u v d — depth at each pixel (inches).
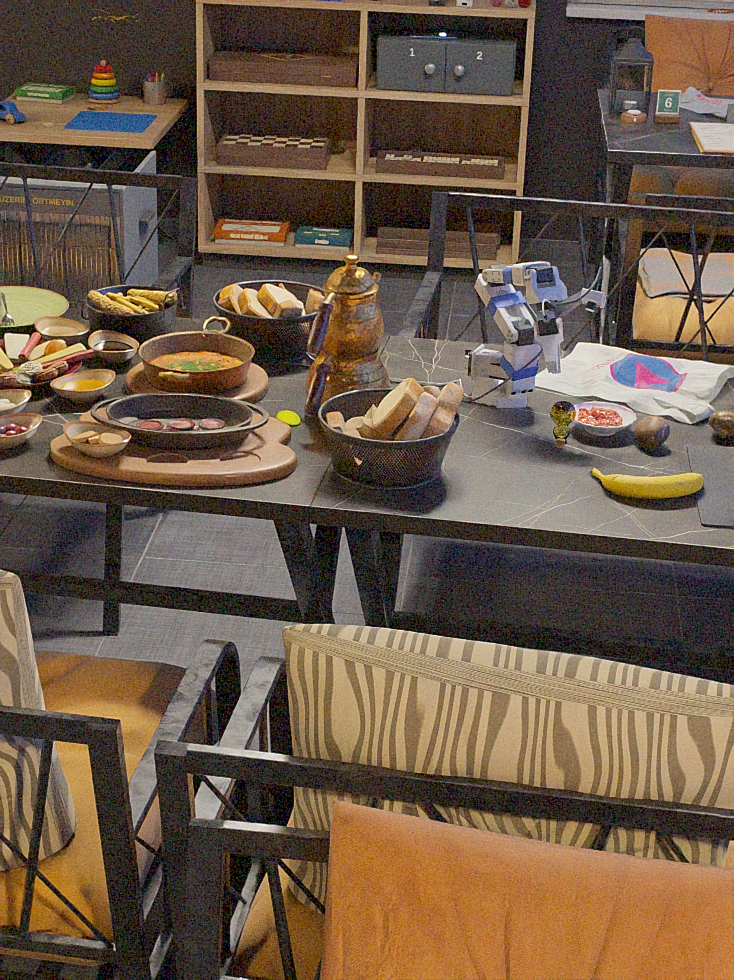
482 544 163.11
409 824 65.04
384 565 114.07
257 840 68.88
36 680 81.13
